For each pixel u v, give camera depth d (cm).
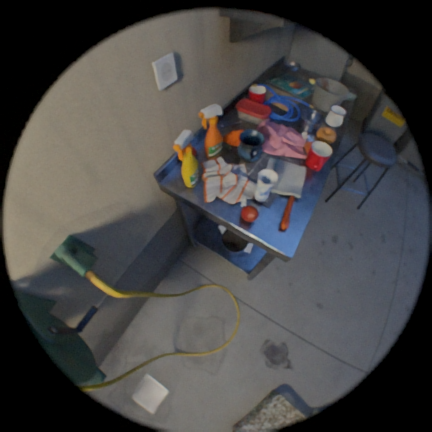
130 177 63.6
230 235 120.6
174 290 138.1
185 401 106.3
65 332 42.2
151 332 125.3
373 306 129.6
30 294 46.1
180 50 51.9
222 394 108.4
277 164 79.2
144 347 120.9
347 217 163.8
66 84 31.7
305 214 69.2
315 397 104.6
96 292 76.1
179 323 128.2
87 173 48.3
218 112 65.1
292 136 85.1
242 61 84.5
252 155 75.9
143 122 56.2
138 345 121.4
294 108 98.6
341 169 188.9
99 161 49.8
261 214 69.3
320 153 78.2
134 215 75.2
